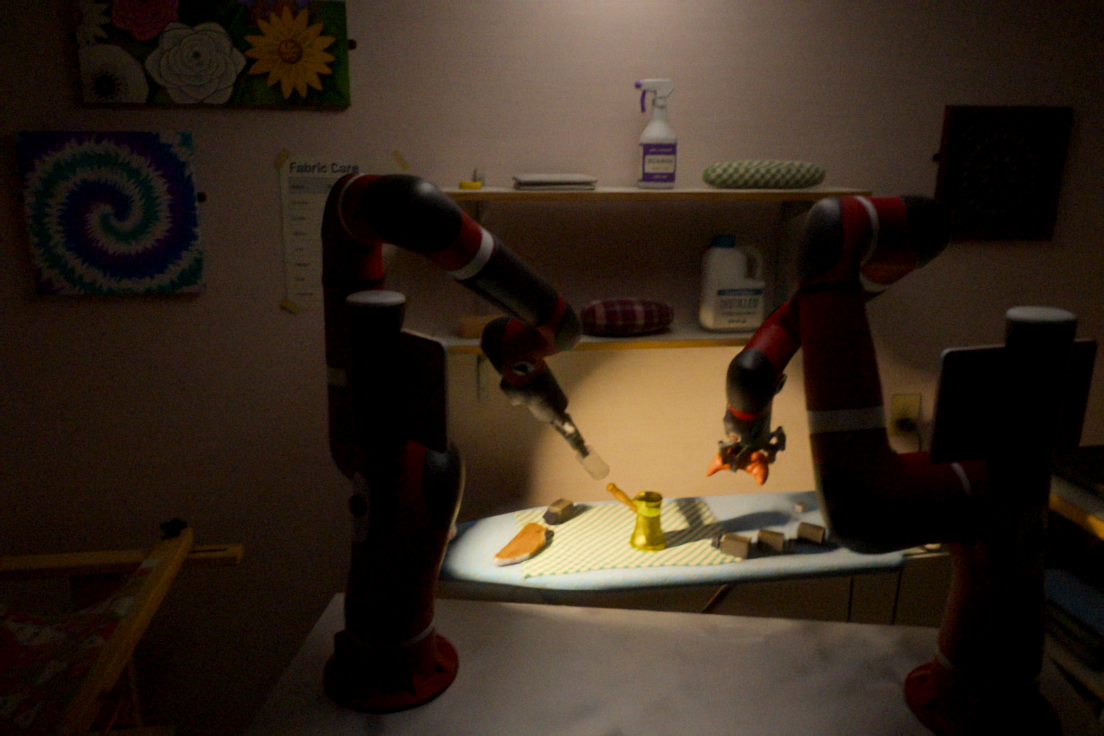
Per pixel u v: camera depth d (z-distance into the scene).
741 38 1.989
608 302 1.966
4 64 1.789
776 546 1.778
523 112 1.963
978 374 1.119
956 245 2.200
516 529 1.885
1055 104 2.140
